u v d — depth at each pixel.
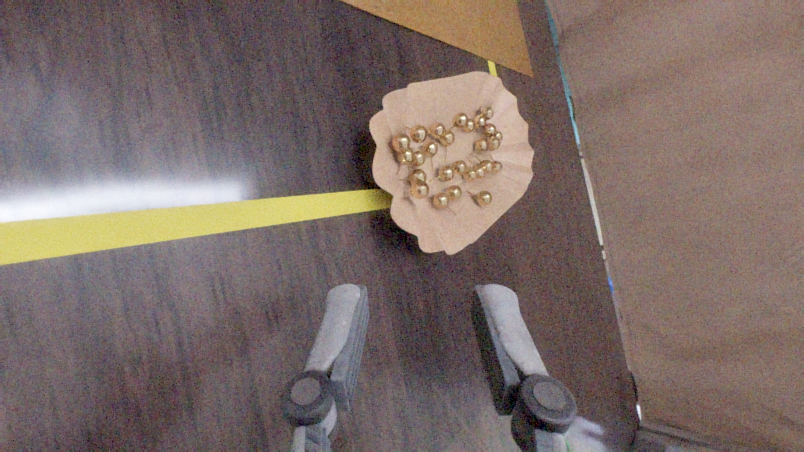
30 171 0.098
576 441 0.318
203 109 0.135
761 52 0.344
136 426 0.105
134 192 0.115
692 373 0.417
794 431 0.366
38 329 0.094
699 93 0.382
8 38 0.100
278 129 0.156
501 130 0.298
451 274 0.228
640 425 0.455
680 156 0.408
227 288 0.130
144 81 0.122
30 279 0.095
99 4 0.117
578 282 0.389
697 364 0.411
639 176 0.442
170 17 0.132
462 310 0.230
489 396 0.235
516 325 0.090
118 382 0.104
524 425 0.072
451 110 0.249
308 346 0.149
